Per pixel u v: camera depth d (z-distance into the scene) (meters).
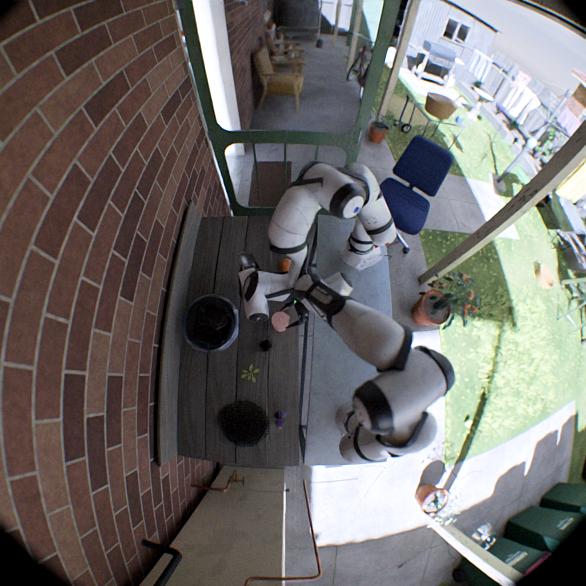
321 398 0.907
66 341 0.387
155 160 0.774
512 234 2.310
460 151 2.919
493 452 1.327
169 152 0.876
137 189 0.685
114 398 0.529
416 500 1.189
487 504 1.075
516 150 3.053
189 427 0.844
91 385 0.446
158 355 0.837
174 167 0.944
